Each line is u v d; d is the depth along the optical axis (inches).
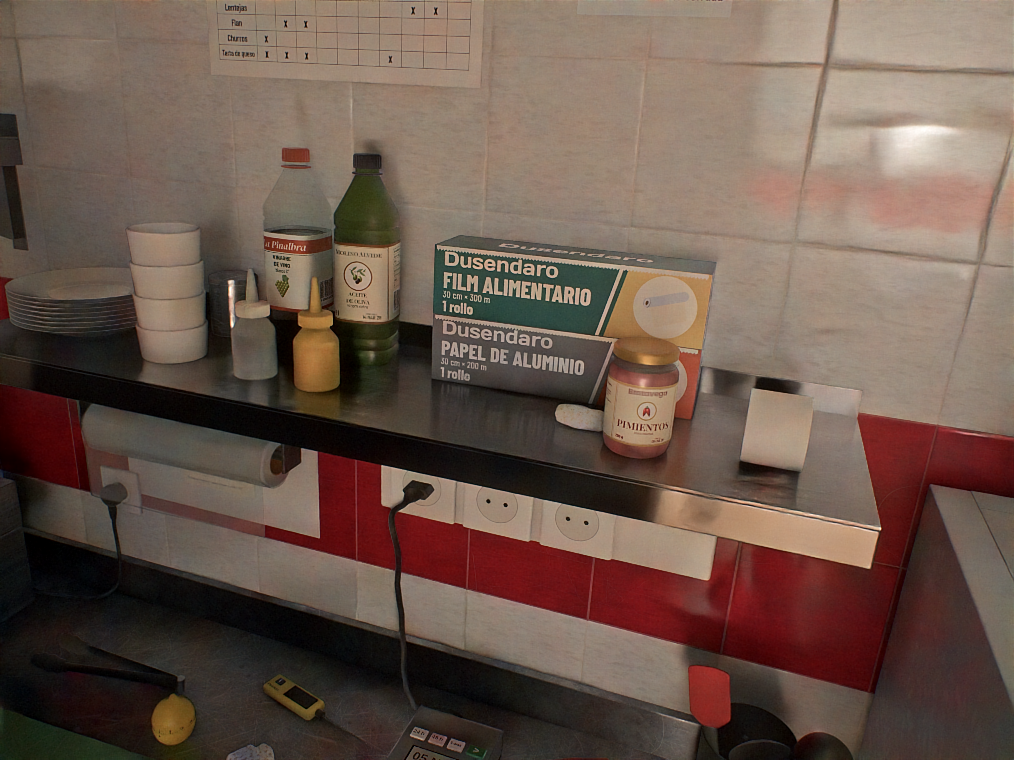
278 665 53.06
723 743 42.85
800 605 42.35
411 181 42.59
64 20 46.99
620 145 38.35
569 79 38.22
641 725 47.07
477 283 37.81
